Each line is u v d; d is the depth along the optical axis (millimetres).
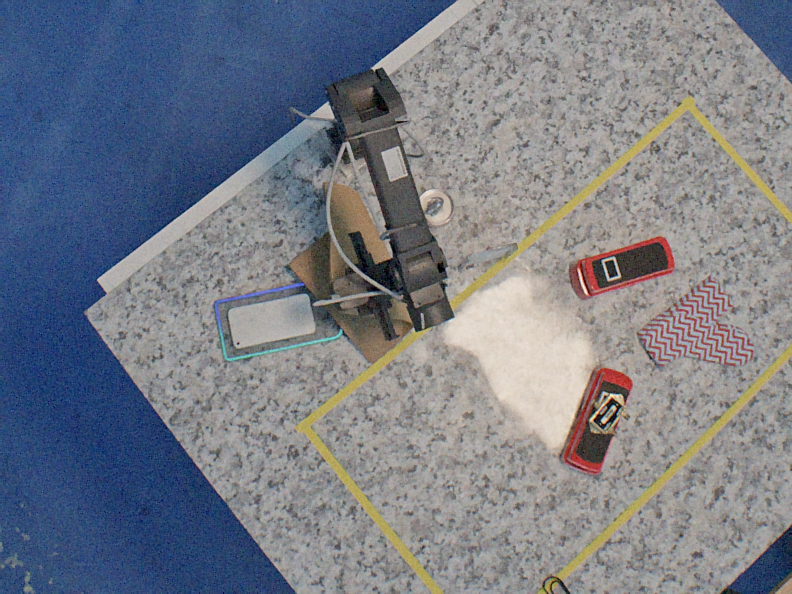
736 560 1717
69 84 2935
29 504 2571
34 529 2551
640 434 1793
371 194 1936
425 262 1560
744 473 1766
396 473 1776
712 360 1826
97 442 2625
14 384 2671
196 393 1821
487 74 2009
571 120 1979
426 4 3009
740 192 1932
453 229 1915
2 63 2955
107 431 2635
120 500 2578
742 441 1785
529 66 2013
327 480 1773
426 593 1709
